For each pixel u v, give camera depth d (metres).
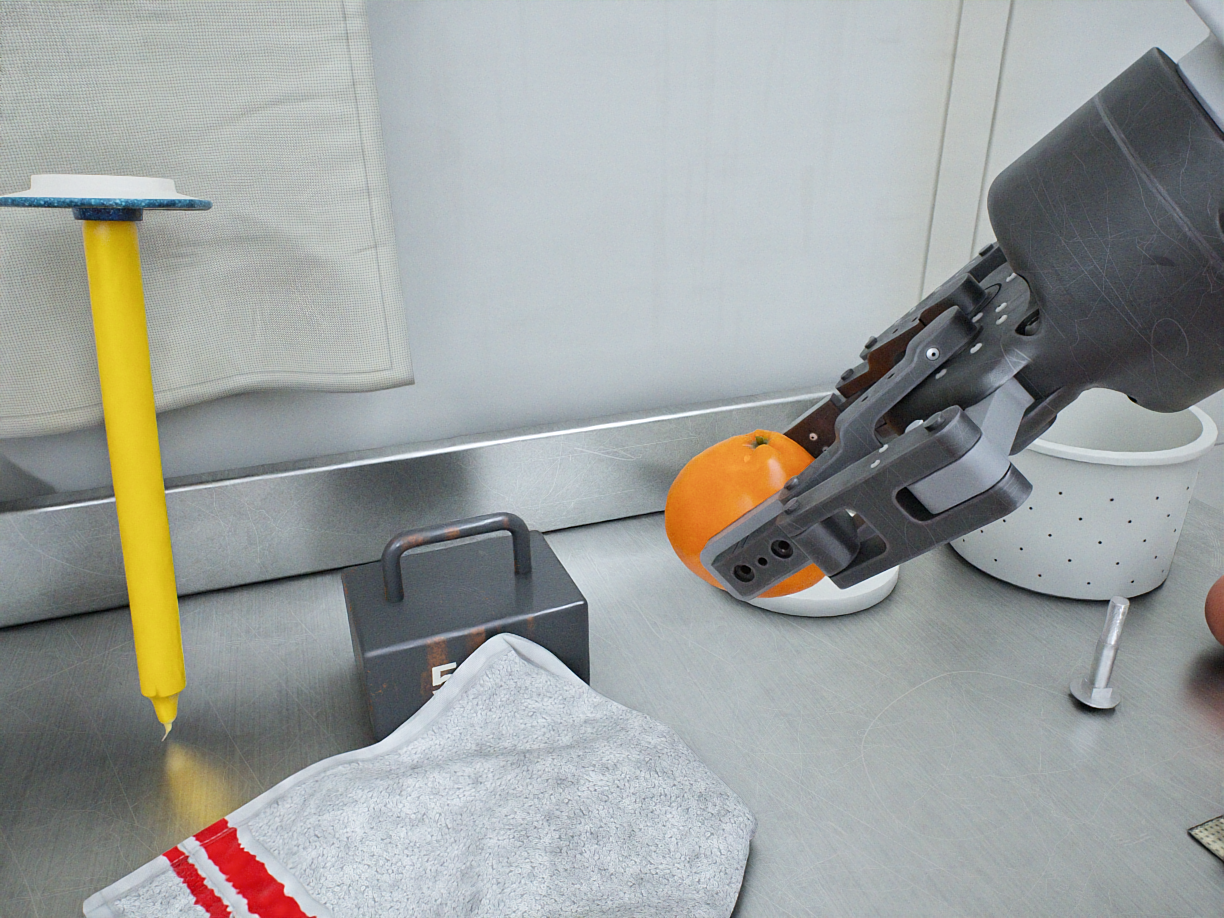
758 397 0.699
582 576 0.622
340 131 0.481
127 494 0.439
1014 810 0.433
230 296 0.513
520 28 0.565
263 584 0.617
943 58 0.666
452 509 0.642
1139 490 0.552
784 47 0.624
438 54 0.556
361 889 0.385
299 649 0.552
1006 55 0.681
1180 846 0.413
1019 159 0.224
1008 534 0.594
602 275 0.648
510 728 0.469
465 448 0.627
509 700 0.473
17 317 0.462
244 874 0.398
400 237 0.592
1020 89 0.697
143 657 0.462
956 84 0.678
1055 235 0.203
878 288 0.728
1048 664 0.531
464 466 0.632
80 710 0.505
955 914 0.383
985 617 0.574
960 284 0.254
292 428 0.620
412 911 0.374
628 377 0.688
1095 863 0.406
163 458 0.600
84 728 0.492
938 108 0.681
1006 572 0.604
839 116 0.658
